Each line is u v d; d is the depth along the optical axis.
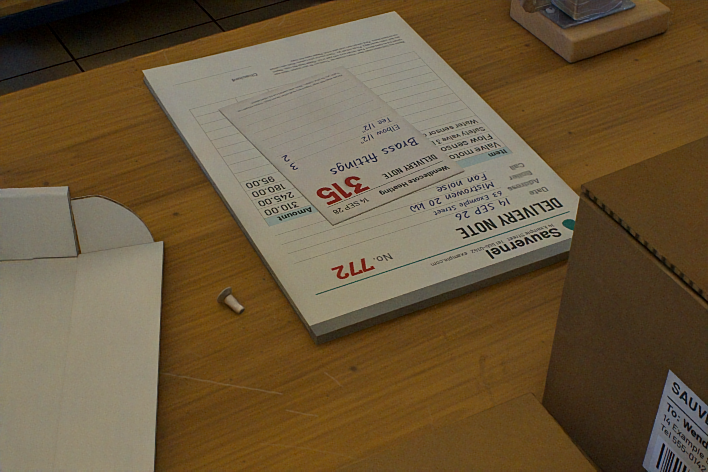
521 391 0.697
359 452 0.662
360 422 0.677
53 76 2.371
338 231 0.786
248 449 0.662
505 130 0.871
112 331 0.715
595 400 0.638
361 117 0.876
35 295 0.741
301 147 0.848
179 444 0.663
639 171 0.599
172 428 0.671
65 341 0.714
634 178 0.595
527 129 0.884
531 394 0.543
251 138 0.855
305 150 0.846
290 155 0.841
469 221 0.796
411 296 0.742
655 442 0.602
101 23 2.518
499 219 0.798
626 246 0.572
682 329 0.555
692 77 0.940
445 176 0.828
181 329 0.727
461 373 0.706
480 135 0.866
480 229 0.790
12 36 2.474
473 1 1.016
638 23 0.961
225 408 0.683
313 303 0.736
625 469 0.634
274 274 0.759
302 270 0.758
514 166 0.840
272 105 0.885
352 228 0.788
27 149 0.854
